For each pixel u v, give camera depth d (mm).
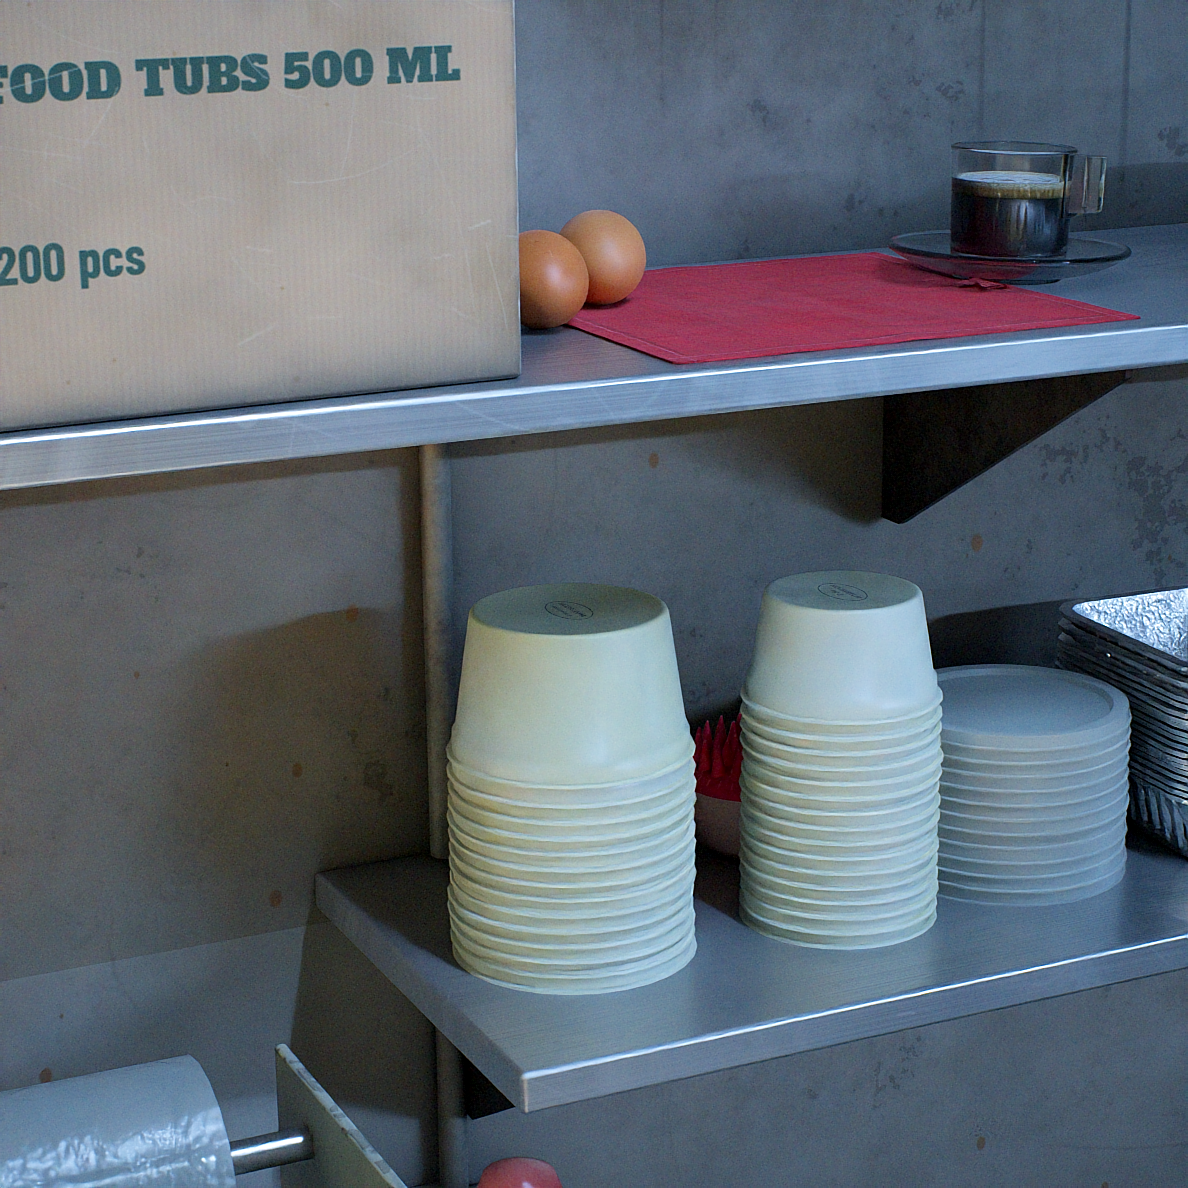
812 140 1418
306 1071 1233
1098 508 1555
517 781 1219
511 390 1080
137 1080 1181
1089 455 1544
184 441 1025
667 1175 1537
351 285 1053
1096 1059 1655
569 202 1366
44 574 1295
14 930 1331
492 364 1089
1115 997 1649
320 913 1402
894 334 1178
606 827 1223
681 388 1112
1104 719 1338
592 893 1230
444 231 1066
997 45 1453
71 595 1303
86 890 1343
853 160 1431
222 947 1382
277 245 1035
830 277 1339
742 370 1123
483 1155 1480
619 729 1217
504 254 1080
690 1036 1194
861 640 1255
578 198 1368
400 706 1393
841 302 1266
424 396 1066
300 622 1358
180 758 1347
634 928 1243
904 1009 1239
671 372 1110
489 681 1225
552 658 1208
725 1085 1539
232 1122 1409
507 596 1276
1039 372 1187
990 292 1290
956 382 1169
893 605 1262
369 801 1398
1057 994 1276
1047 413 1332
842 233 1439
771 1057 1213
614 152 1370
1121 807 1357
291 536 1345
